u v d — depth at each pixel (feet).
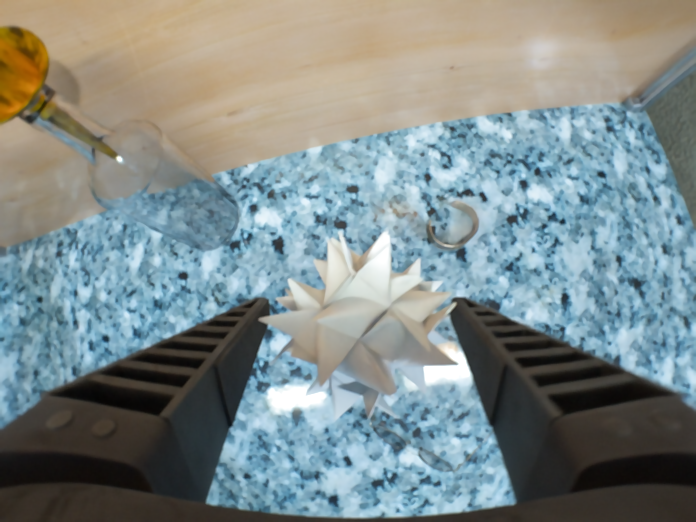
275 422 1.345
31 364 1.468
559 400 0.210
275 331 1.415
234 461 1.321
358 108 1.326
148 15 0.675
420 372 0.391
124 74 0.827
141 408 0.214
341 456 1.302
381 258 0.364
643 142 1.450
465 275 1.402
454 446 1.277
